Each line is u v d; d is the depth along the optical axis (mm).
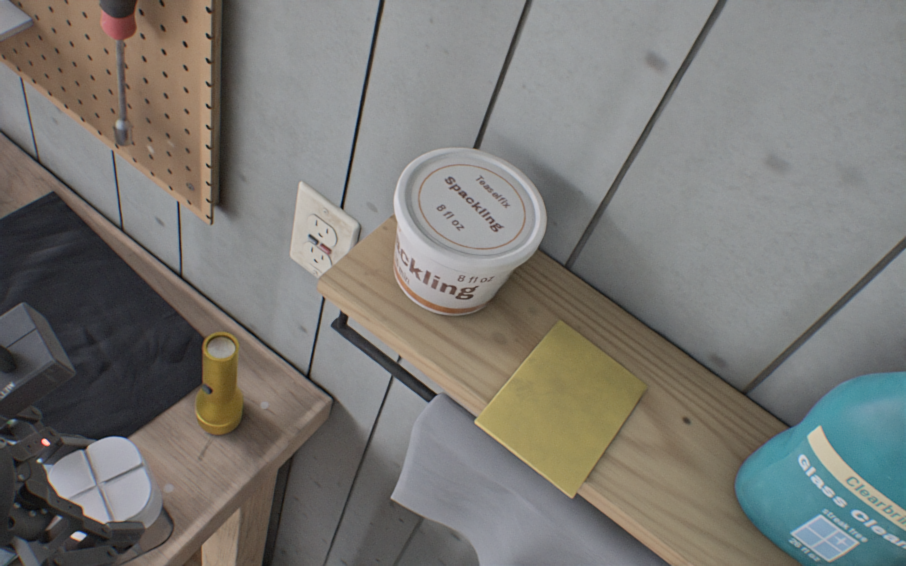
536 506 592
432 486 671
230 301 996
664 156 516
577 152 554
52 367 421
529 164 585
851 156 447
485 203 539
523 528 619
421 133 630
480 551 701
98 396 915
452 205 532
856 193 458
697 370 597
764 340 557
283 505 1339
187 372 955
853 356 523
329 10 610
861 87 422
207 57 689
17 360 419
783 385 571
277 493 1309
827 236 484
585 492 533
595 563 602
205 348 814
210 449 912
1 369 411
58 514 512
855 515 471
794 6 418
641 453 547
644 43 479
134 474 583
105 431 895
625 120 517
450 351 557
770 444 521
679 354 601
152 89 768
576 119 538
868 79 418
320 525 1282
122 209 1018
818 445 466
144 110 797
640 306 605
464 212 531
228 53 710
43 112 987
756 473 520
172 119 778
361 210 734
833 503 477
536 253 624
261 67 695
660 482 538
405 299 572
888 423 432
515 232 531
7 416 426
